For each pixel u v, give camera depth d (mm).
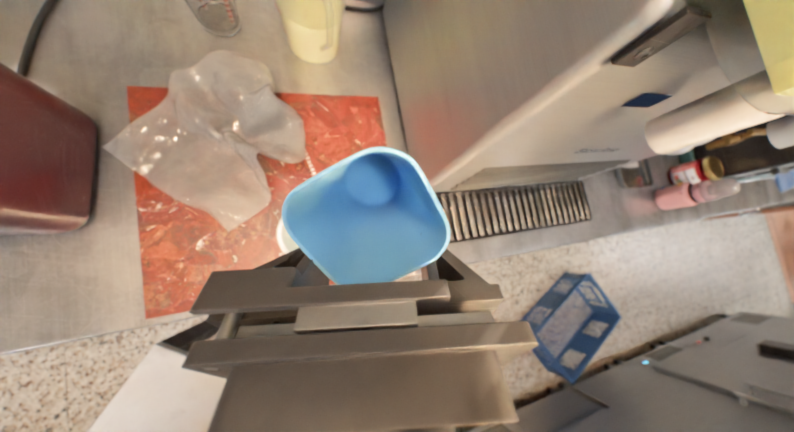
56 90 323
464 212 423
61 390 910
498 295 106
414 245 131
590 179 594
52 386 904
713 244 2242
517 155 288
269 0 423
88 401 926
